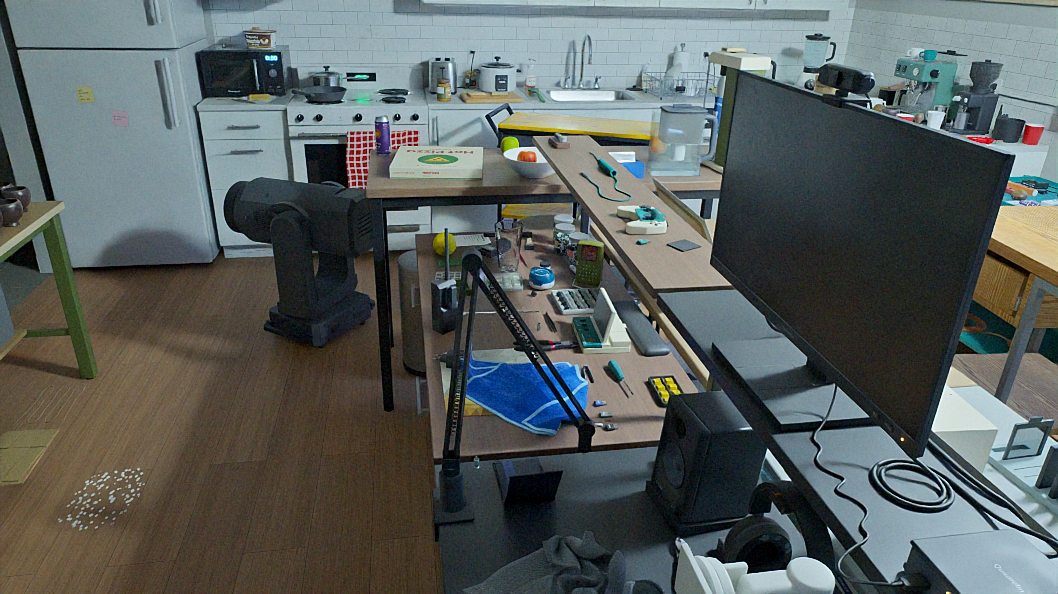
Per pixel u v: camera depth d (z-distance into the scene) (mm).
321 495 2409
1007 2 3625
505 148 2922
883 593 701
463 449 1420
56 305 3656
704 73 4850
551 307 2019
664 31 4692
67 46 3546
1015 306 1893
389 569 2123
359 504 2374
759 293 1066
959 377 1682
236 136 3947
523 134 3581
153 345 3306
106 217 3910
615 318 1892
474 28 4494
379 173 2653
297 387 3012
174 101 3675
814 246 917
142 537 2216
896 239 763
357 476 2502
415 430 2756
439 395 1595
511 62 4615
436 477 1341
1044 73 3436
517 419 1514
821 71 875
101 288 3855
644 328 1872
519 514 1256
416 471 2534
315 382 3051
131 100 3692
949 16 4009
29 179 3810
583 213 2526
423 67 4540
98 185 3836
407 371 3144
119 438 2666
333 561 2146
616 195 1847
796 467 852
